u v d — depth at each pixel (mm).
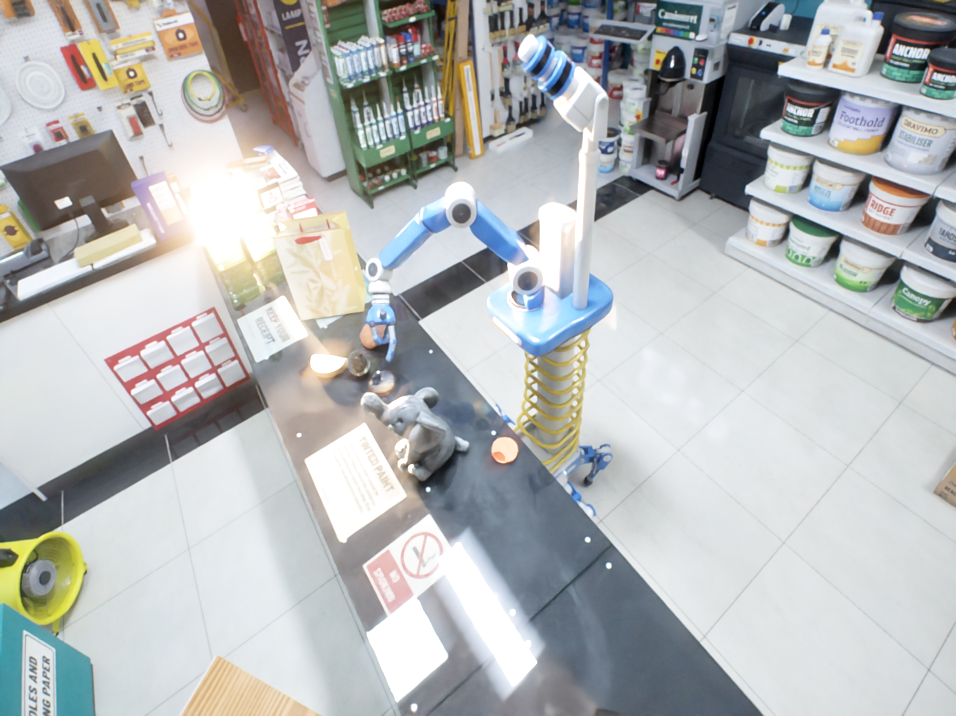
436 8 5948
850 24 2588
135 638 2166
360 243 4277
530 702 997
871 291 3043
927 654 1838
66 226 3512
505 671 1040
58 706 1767
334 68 4070
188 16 3294
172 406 2919
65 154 2345
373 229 4419
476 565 1203
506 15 4821
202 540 2469
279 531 2465
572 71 1170
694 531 2263
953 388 2658
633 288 3507
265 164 2697
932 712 1713
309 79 4615
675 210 4164
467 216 1458
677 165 4275
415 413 1269
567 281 1705
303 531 2454
